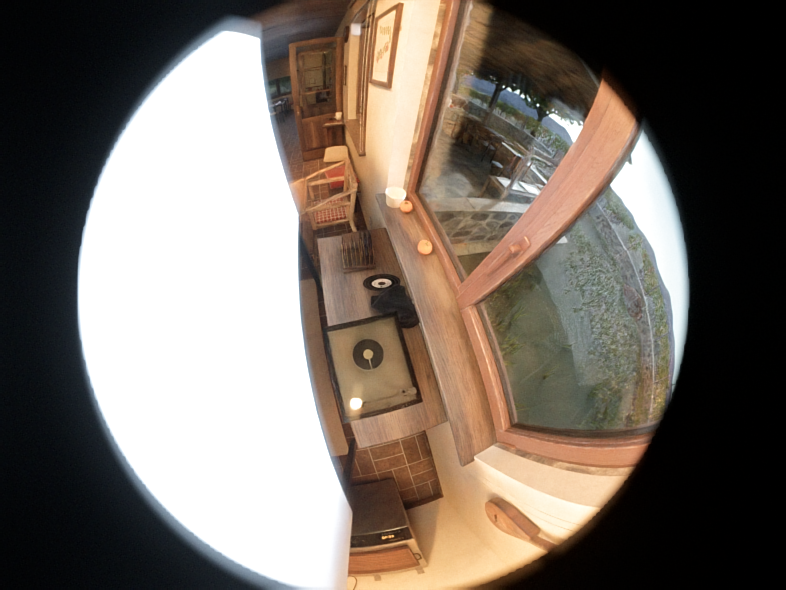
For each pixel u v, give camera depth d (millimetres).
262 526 65
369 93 770
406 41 231
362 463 1114
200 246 177
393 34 220
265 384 299
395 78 442
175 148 77
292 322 573
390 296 881
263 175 417
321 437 492
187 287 148
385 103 628
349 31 521
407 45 249
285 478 202
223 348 205
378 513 575
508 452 428
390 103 582
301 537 98
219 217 224
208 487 52
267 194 459
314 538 119
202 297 177
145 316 72
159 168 64
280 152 2835
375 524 469
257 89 232
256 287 361
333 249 1034
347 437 1206
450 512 679
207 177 171
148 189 58
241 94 172
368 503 692
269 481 158
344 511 322
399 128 647
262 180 413
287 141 3096
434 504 845
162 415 56
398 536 349
